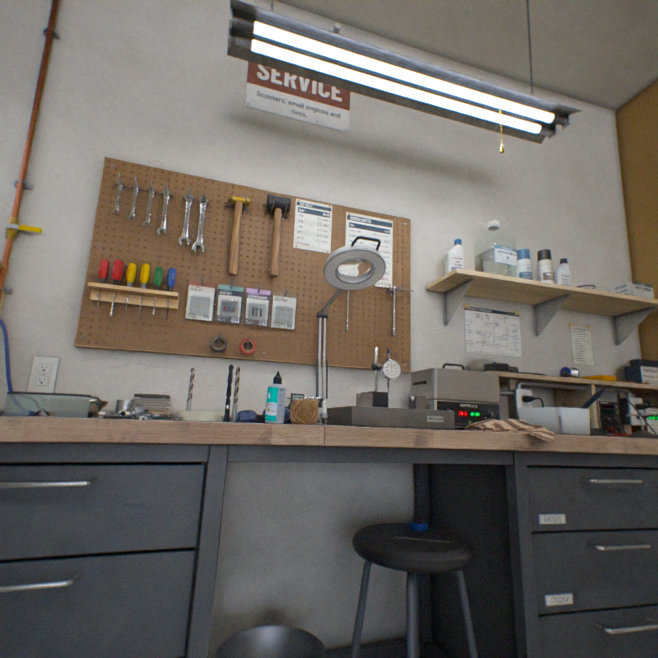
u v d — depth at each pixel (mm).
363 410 1064
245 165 1694
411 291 1758
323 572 1490
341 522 1542
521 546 1088
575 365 2019
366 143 1894
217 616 1367
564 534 1159
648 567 1222
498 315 1936
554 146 2257
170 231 1531
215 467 901
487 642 1230
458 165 2034
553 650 1084
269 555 1447
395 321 1741
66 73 1549
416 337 1785
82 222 1468
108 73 1596
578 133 2332
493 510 1251
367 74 1403
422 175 1957
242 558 1420
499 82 2221
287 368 1589
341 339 1652
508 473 1150
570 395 1852
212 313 1519
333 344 1638
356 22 1970
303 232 1688
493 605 1218
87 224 1471
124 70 1617
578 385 1818
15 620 775
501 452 1130
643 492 1270
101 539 835
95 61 1590
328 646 1451
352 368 1669
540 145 2227
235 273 1534
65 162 1489
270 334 1569
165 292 1424
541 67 2180
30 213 1424
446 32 2005
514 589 1094
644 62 2144
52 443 827
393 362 1200
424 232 1900
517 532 1100
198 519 892
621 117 2415
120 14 1654
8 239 1361
